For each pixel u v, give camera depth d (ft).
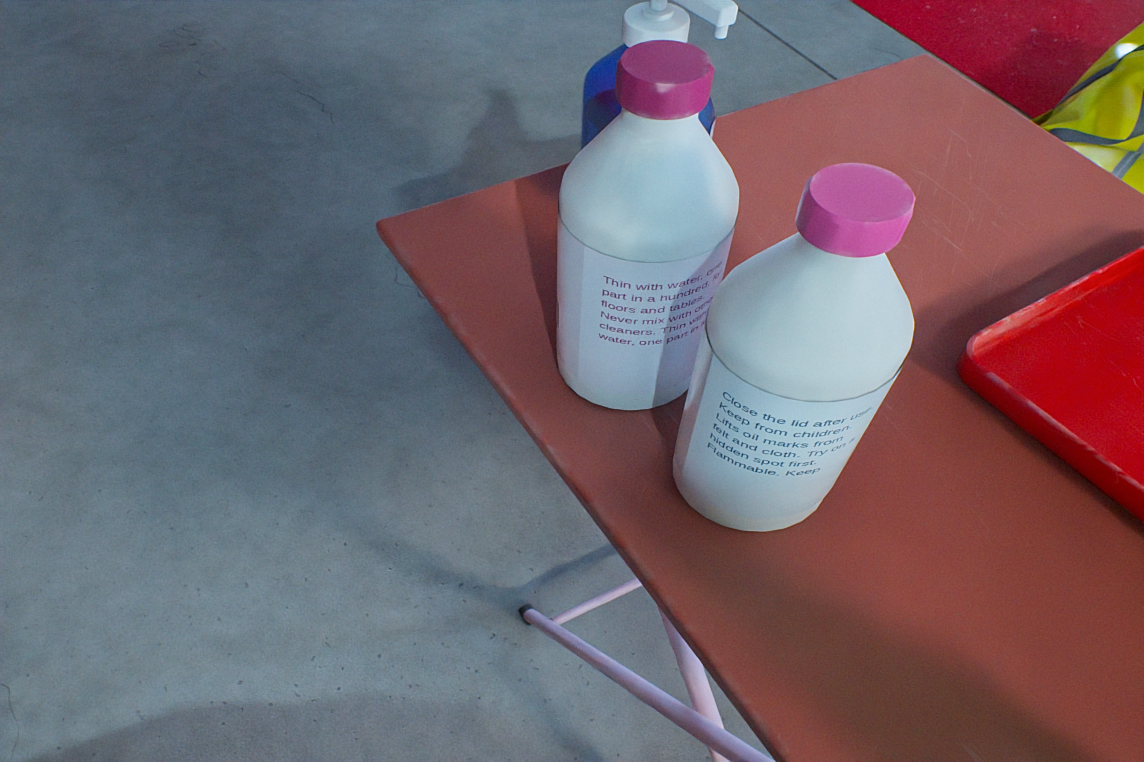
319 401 4.360
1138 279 1.913
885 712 1.346
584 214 1.303
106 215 5.127
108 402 4.324
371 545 3.892
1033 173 2.138
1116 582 1.487
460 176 5.414
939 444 1.650
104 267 4.875
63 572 3.779
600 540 3.934
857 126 2.235
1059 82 6.168
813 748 1.311
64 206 5.164
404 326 4.669
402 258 1.921
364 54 6.177
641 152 1.233
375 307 4.746
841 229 1.000
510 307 1.833
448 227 1.975
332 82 5.968
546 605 3.742
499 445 4.228
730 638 1.412
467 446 4.220
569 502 4.048
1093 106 4.402
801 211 1.038
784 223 2.009
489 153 5.555
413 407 4.352
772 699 1.354
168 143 5.536
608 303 1.415
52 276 4.824
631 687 2.597
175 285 4.807
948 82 2.361
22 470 4.080
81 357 4.490
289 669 3.550
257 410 4.318
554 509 4.024
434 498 4.044
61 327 4.606
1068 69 6.268
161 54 6.116
